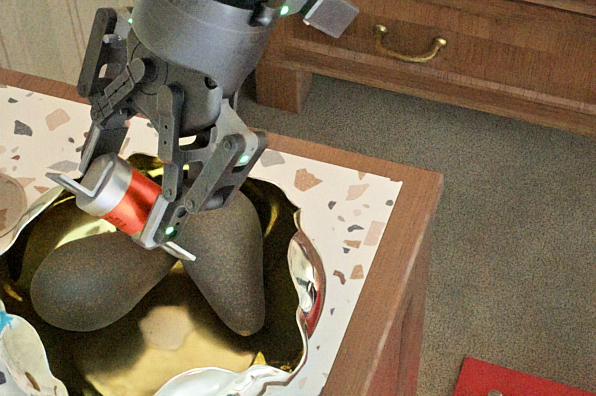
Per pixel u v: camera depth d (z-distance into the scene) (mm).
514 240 1677
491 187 1736
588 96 1604
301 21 1675
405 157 1774
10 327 775
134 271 835
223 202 702
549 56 1567
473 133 1799
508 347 1573
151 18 652
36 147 978
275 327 854
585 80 1579
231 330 862
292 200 939
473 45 1597
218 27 642
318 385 838
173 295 882
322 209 933
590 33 1514
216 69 658
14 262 851
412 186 946
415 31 1612
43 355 759
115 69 749
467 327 1593
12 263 848
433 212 941
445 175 1751
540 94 1632
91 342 859
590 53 1544
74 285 811
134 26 665
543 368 1552
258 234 851
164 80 692
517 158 1767
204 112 674
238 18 641
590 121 1631
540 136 1792
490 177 1747
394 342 948
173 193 700
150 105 704
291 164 961
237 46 654
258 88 1810
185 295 882
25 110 1004
